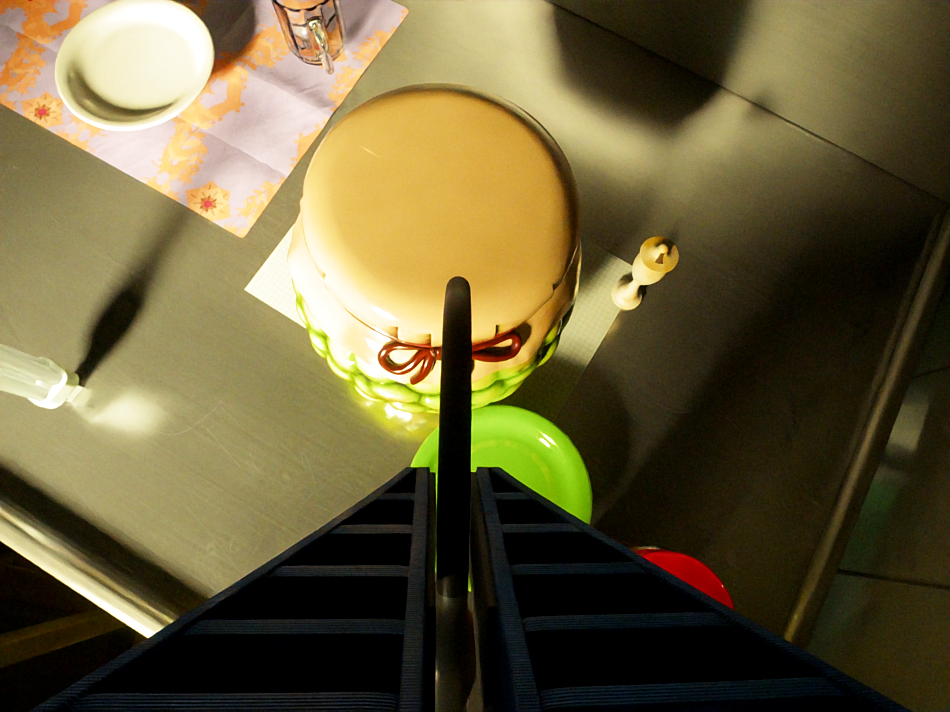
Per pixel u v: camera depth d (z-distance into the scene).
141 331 0.547
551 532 0.084
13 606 1.103
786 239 0.592
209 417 0.531
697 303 0.573
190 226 0.572
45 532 0.499
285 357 0.546
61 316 0.547
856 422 0.552
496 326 0.352
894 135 0.572
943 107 0.522
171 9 0.591
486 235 0.349
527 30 0.637
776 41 0.551
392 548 0.083
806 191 0.605
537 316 0.389
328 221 0.344
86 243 0.564
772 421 0.549
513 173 0.360
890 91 0.536
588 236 0.584
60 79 0.567
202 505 0.514
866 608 0.483
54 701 0.050
